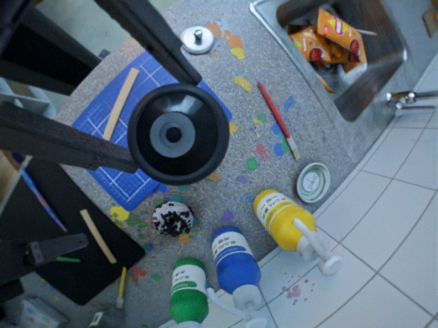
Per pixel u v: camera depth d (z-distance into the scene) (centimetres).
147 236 35.3
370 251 23.9
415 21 36.9
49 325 32.5
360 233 28.0
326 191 38.3
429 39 39.7
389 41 40.5
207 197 35.9
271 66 32.7
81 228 31.8
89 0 81.6
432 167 23.5
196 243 37.6
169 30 7.8
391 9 34.4
